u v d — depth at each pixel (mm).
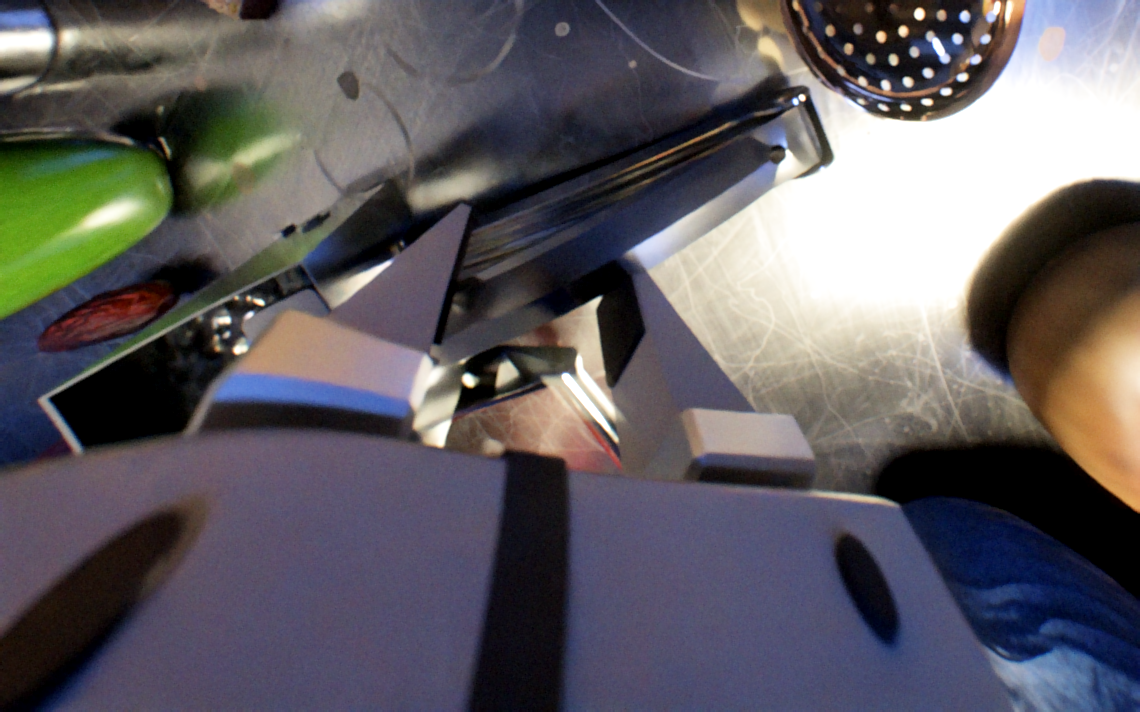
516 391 134
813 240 156
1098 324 123
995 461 166
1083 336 124
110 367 99
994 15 140
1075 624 141
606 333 115
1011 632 142
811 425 171
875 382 165
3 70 169
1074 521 166
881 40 145
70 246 150
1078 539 167
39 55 173
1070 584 145
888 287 157
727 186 128
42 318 200
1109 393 122
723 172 129
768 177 133
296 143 171
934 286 156
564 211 154
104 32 174
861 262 156
